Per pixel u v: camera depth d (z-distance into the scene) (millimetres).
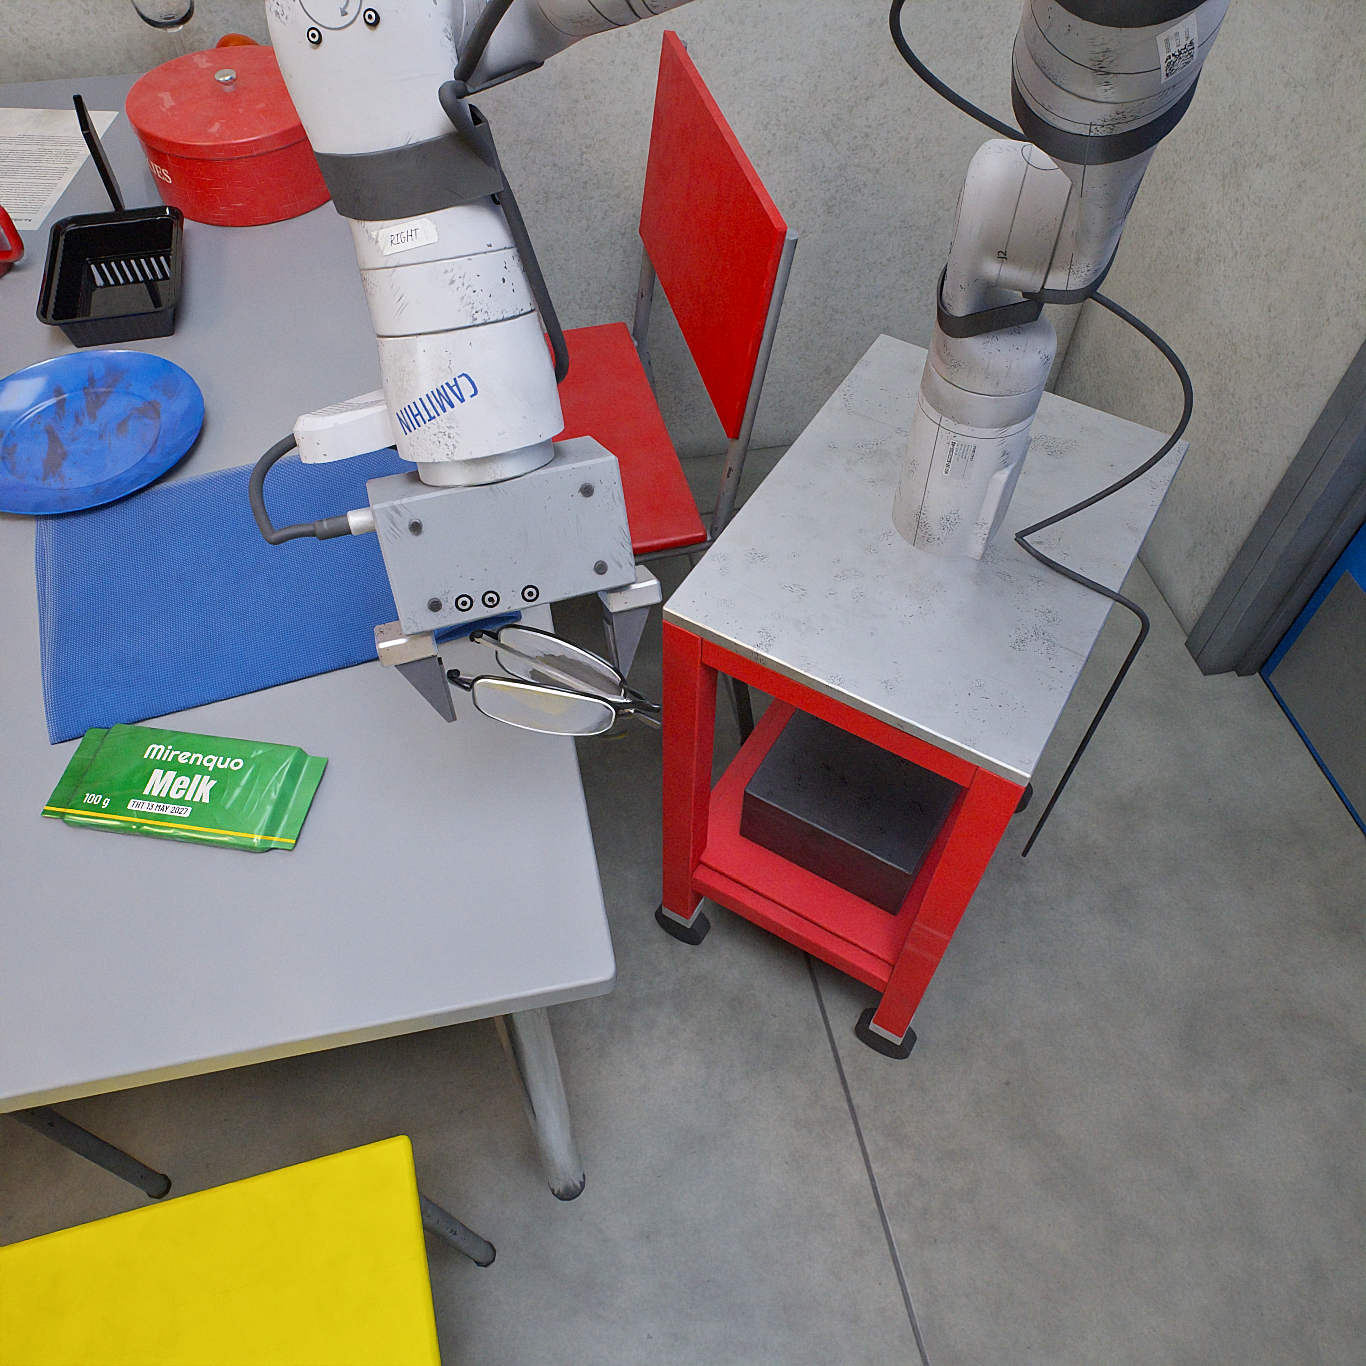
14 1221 1238
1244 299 1507
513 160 1503
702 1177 1274
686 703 1012
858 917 1231
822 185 1626
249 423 941
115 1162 1159
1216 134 1510
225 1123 1303
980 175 727
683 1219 1248
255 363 989
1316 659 1580
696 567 953
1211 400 1609
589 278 1668
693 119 1150
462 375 457
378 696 773
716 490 1946
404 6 391
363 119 414
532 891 686
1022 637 911
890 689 878
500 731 757
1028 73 558
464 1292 1202
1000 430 853
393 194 427
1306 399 1423
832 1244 1234
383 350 469
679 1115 1315
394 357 464
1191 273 1608
